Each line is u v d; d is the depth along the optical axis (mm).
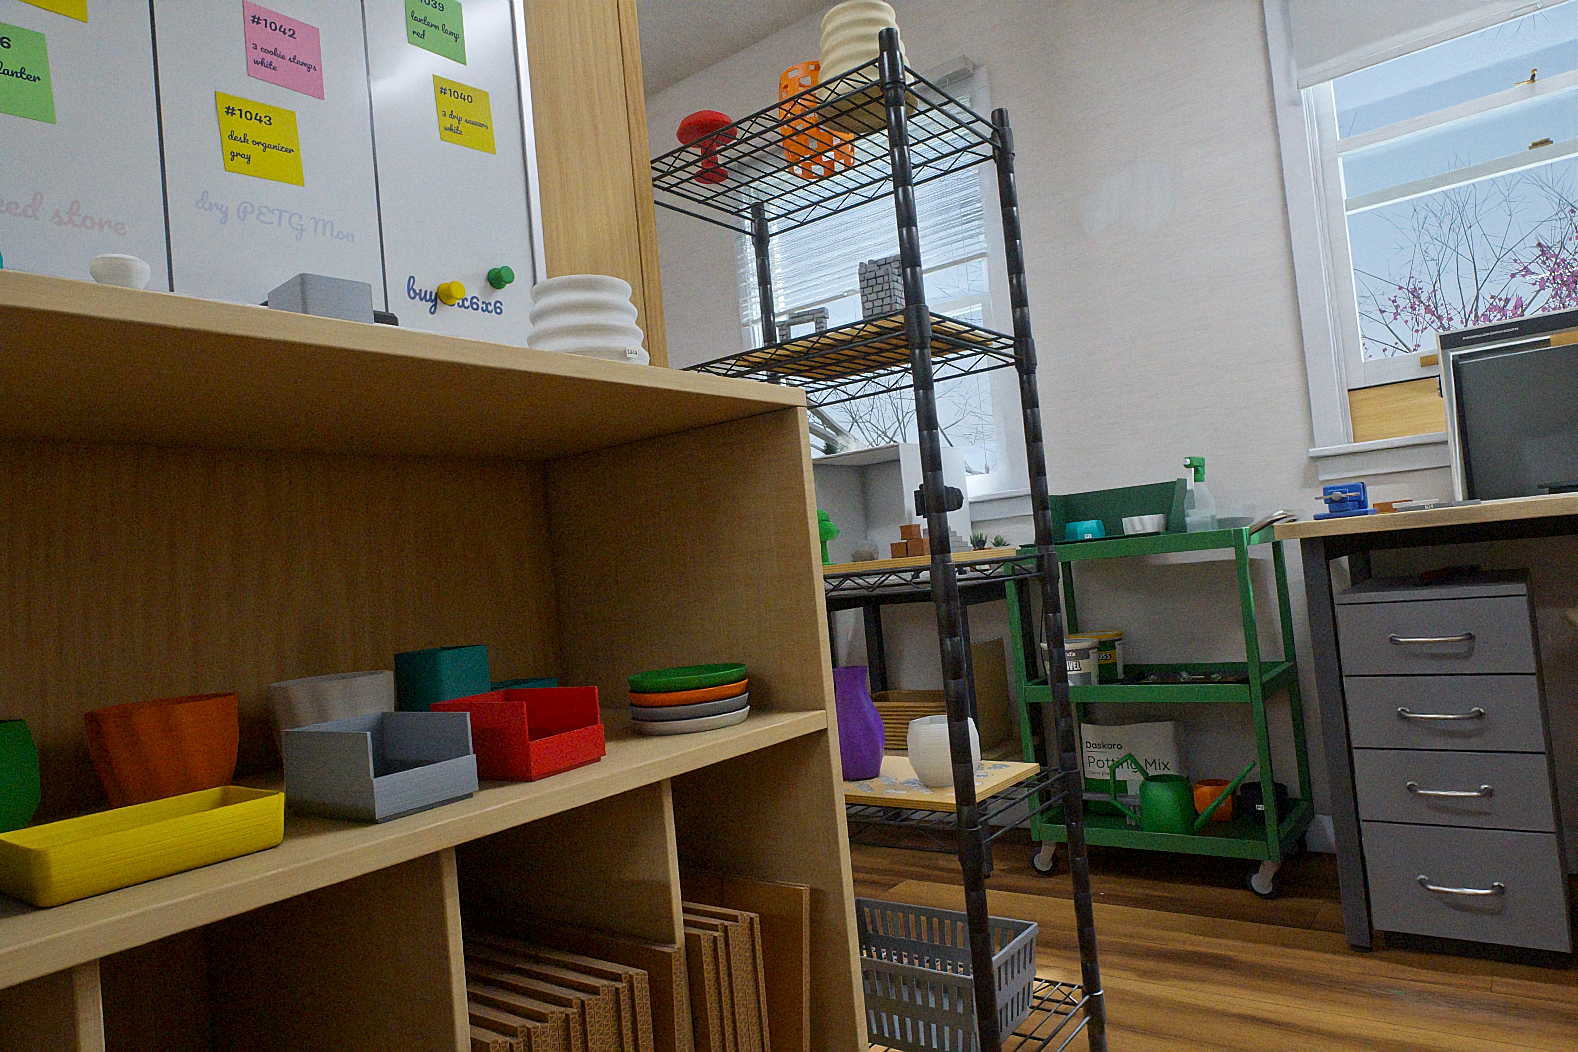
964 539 2874
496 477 1171
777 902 956
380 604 1040
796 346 1405
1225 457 2535
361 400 775
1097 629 2745
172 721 745
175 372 638
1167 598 2630
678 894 827
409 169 1106
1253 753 2512
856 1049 970
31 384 633
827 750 982
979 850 1184
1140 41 2636
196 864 575
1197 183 2559
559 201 1292
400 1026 693
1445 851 1762
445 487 1115
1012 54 2852
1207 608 2570
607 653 1168
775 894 958
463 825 652
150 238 888
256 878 548
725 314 3519
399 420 872
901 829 2995
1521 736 1693
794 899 944
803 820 1002
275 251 977
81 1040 495
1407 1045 1509
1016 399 2854
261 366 643
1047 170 2798
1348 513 1817
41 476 816
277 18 1001
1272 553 2475
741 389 927
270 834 607
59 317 508
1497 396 2073
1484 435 2088
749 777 1043
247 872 557
